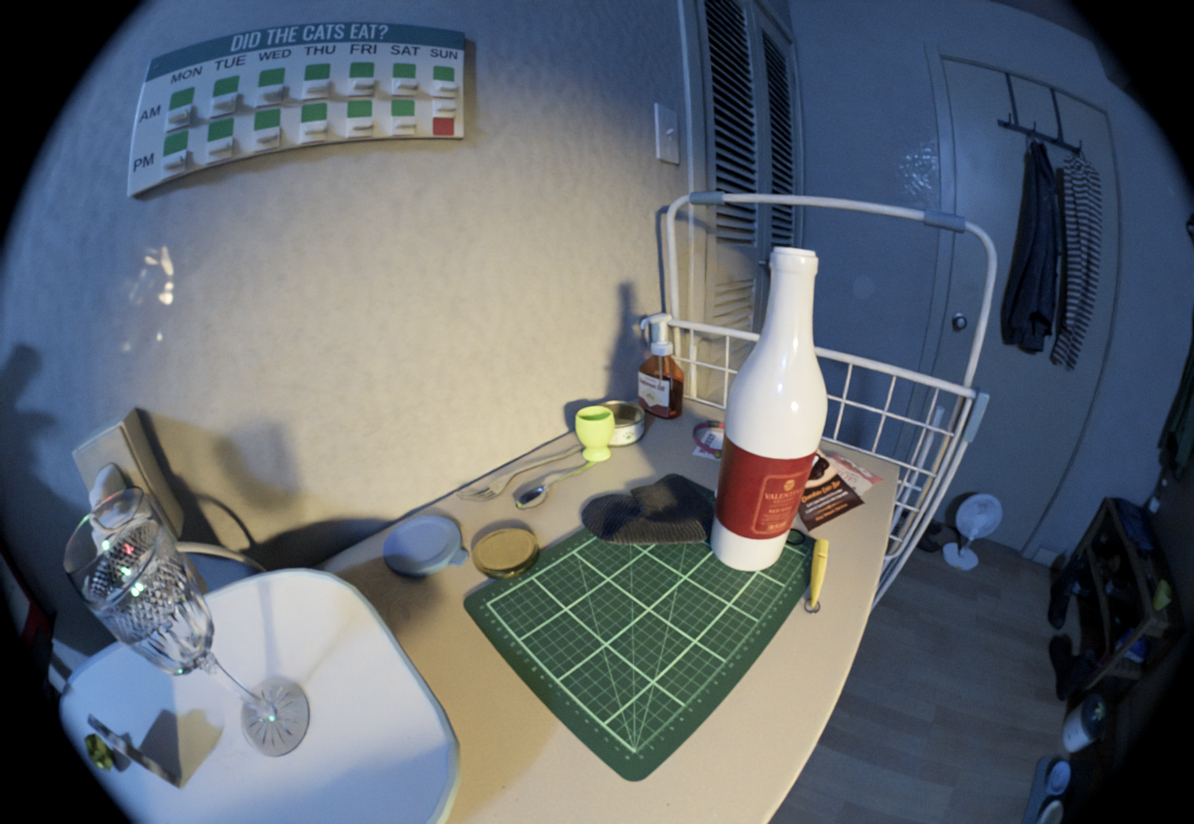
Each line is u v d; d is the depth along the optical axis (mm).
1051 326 667
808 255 221
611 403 608
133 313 137
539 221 453
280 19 115
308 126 197
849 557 331
